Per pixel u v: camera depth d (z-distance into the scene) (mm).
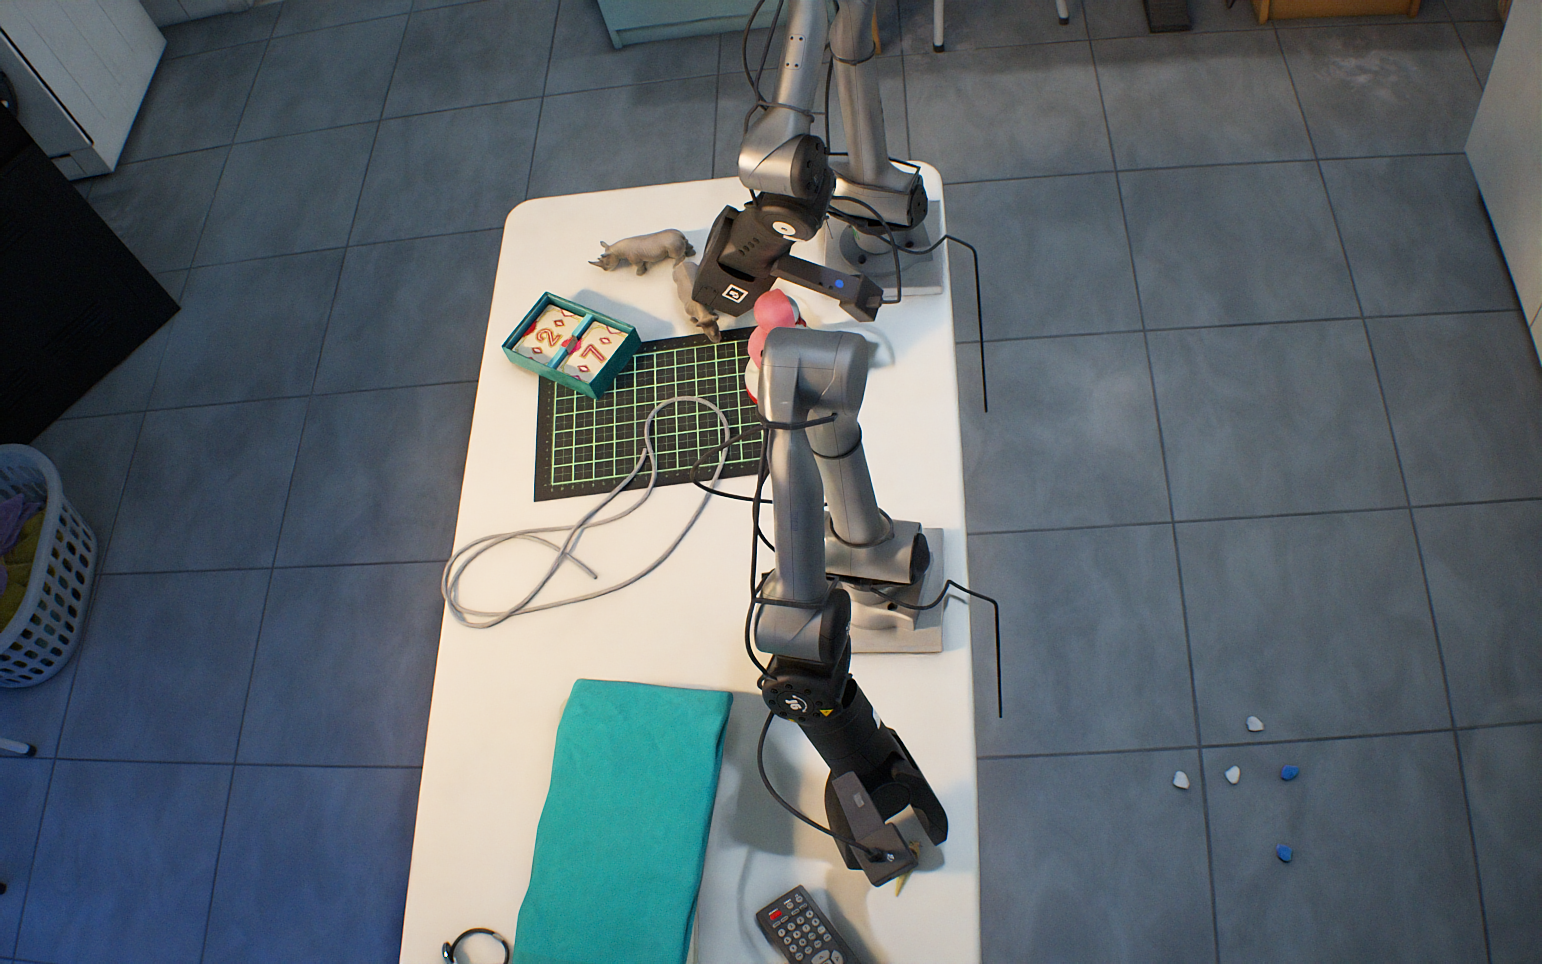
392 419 2661
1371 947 1795
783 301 1477
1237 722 2015
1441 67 2584
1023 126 2716
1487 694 1939
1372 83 2597
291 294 2902
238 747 2358
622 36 3067
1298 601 2090
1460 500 2110
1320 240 2428
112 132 3243
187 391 2824
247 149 3198
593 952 1249
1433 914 1796
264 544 2572
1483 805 1856
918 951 1253
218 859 2252
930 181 1732
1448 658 1984
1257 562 2140
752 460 1569
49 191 2517
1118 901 1918
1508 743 1893
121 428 2813
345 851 2213
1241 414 2282
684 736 1345
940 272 1633
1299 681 2024
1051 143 2678
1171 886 1911
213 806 2305
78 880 2281
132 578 2600
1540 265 2052
